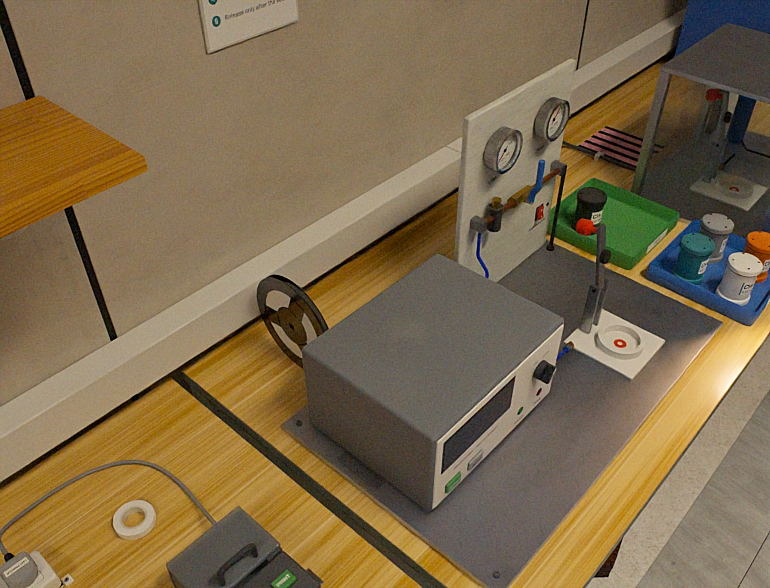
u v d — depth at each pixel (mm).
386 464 995
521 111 1136
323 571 934
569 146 1754
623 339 1232
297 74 1128
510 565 926
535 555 946
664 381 1165
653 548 1750
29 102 823
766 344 2283
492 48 1501
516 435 1085
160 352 1100
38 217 668
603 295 1211
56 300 984
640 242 1466
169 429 1114
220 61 1009
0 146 745
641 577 1693
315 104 1188
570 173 1678
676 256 1430
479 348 995
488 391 941
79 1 824
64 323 1011
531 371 1026
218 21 971
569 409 1123
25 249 915
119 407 1164
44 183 688
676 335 1246
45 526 986
